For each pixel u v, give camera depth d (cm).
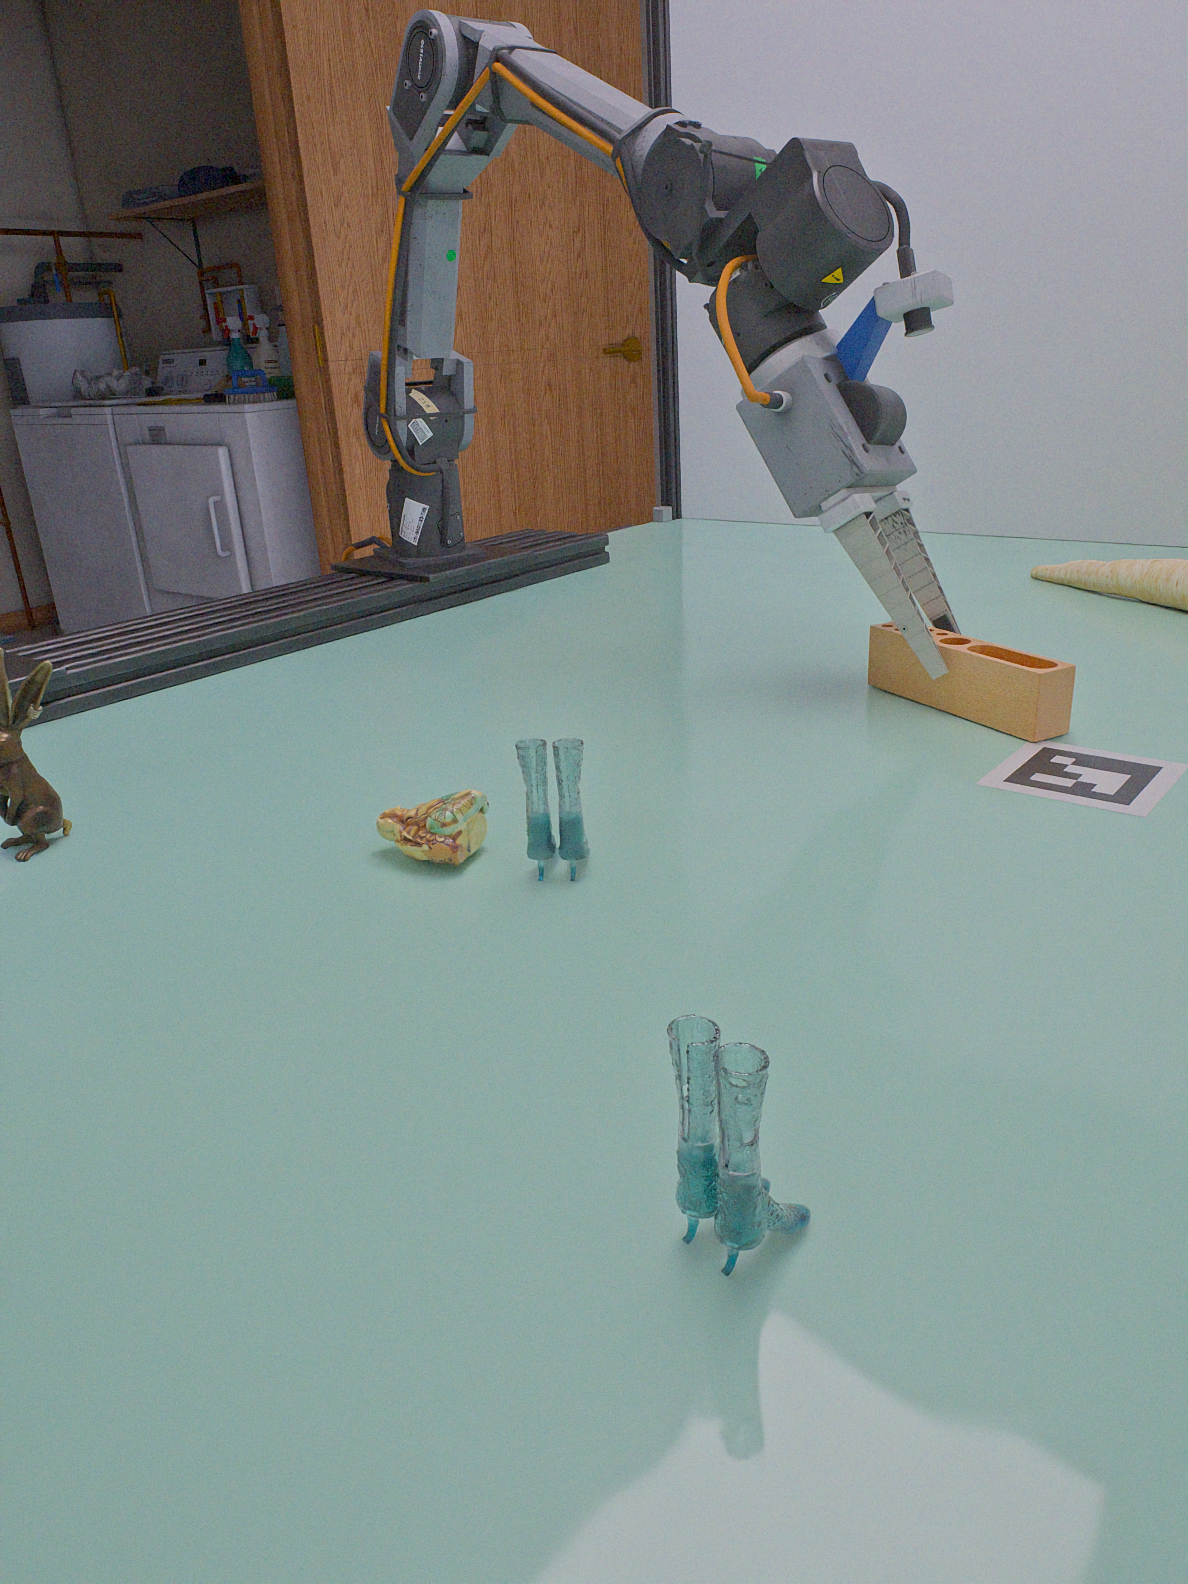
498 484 289.6
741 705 70.4
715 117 125.4
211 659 83.9
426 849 49.4
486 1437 24.0
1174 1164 30.5
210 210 403.4
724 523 139.5
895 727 65.0
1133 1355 25.0
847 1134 32.4
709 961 41.7
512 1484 22.9
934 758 60.0
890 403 65.5
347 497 270.9
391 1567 21.5
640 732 66.6
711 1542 21.6
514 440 288.3
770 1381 24.9
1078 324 109.1
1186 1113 32.4
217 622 88.4
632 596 102.4
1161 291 103.9
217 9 381.4
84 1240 30.1
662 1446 23.5
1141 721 63.7
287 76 239.5
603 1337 26.2
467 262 268.7
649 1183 30.9
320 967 42.9
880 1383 24.7
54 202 461.6
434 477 101.1
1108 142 102.7
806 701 70.5
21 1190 32.0
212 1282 28.4
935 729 64.3
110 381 387.5
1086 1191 29.7
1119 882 45.8
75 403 377.9
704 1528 21.9
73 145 459.9
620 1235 29.2
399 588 96.7
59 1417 25.0
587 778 60.0
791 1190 30.4
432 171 87.8
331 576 103.6
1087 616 86.6
